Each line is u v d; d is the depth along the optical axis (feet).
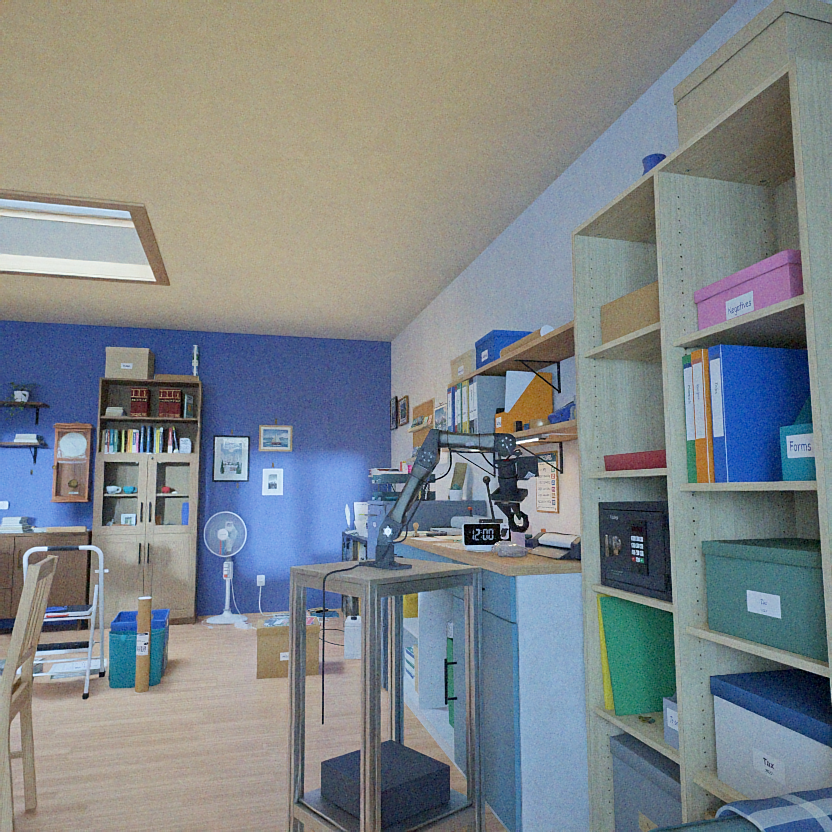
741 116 4.766
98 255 14.661
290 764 6.691
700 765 5.116
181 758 8.877
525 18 6.748
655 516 5.687
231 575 18.460
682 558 5.261
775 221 5.862
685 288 5.532
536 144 9.210
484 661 7.212
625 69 7.577
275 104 8.221
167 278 14.691
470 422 10.937
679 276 5.529
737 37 4.935
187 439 18.728
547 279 10.469
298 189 10.536
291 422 20.188
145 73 7.595
